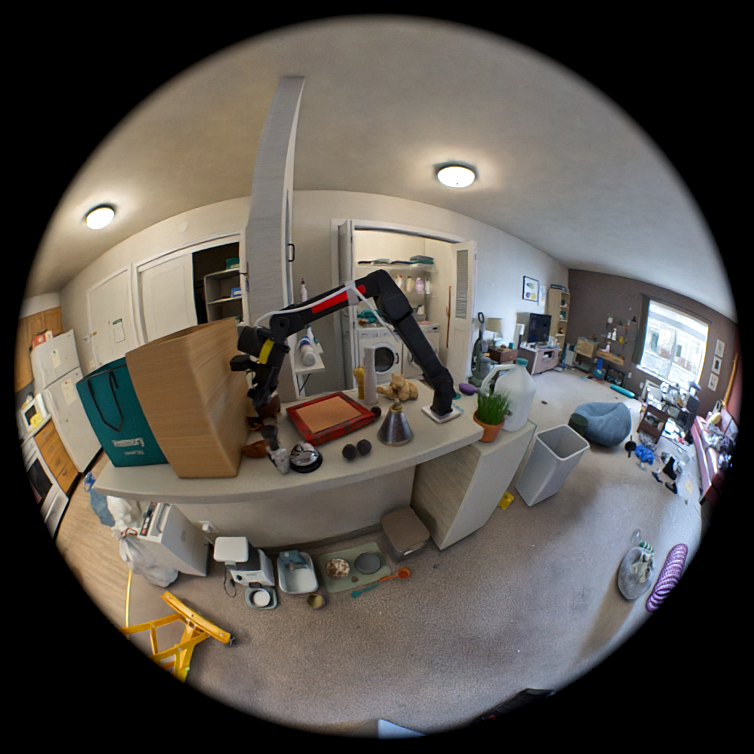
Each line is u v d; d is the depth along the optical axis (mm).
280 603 558
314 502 813
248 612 444
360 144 846
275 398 581
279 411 638
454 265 2362
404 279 3253
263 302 585
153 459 336
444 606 575
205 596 419
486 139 620
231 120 306
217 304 2050
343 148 880
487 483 692
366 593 683
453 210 2015
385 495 960
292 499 764
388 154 981
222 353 428
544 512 971
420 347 521
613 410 1305
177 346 259
